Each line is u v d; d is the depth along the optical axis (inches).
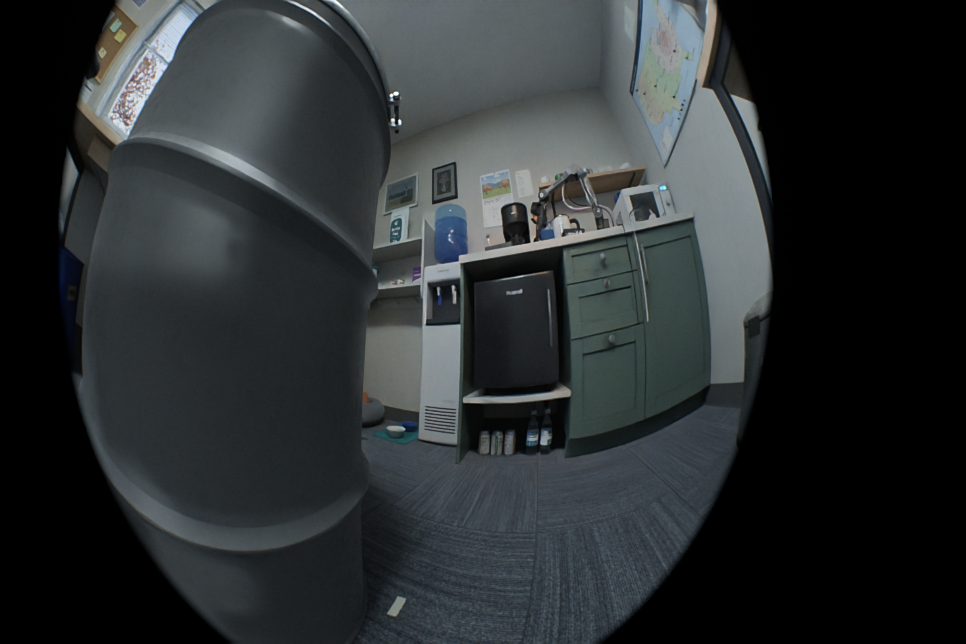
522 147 75.00
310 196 9.02
